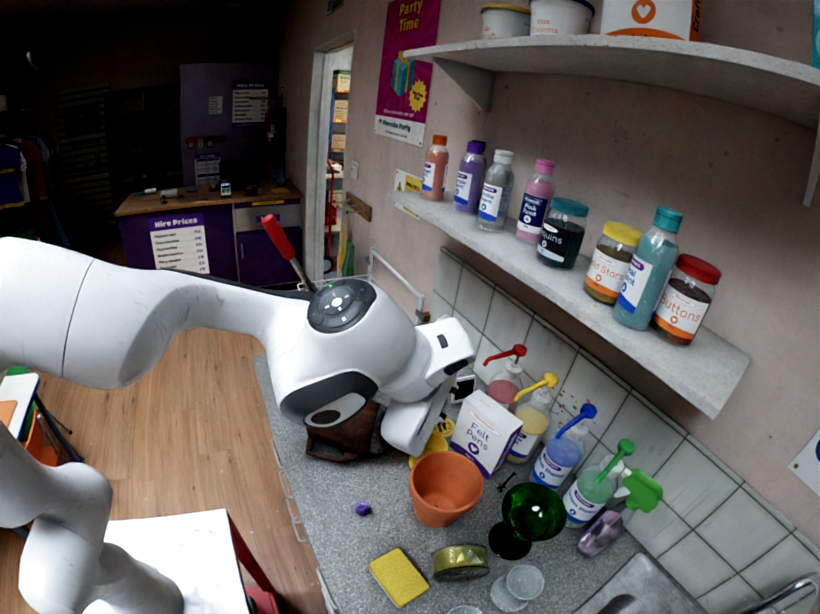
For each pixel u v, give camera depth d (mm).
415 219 1294
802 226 299
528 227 684
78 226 3954
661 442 540
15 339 167
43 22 2054
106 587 279
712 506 422
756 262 377
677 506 491
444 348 429
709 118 402
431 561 556
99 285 219
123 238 2247
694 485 464
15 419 841
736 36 309
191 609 454
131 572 353
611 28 409
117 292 231
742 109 346
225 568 559
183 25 3490
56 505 259
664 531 508
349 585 499
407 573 508
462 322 1105
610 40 345
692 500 463
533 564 547
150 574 417
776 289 349
